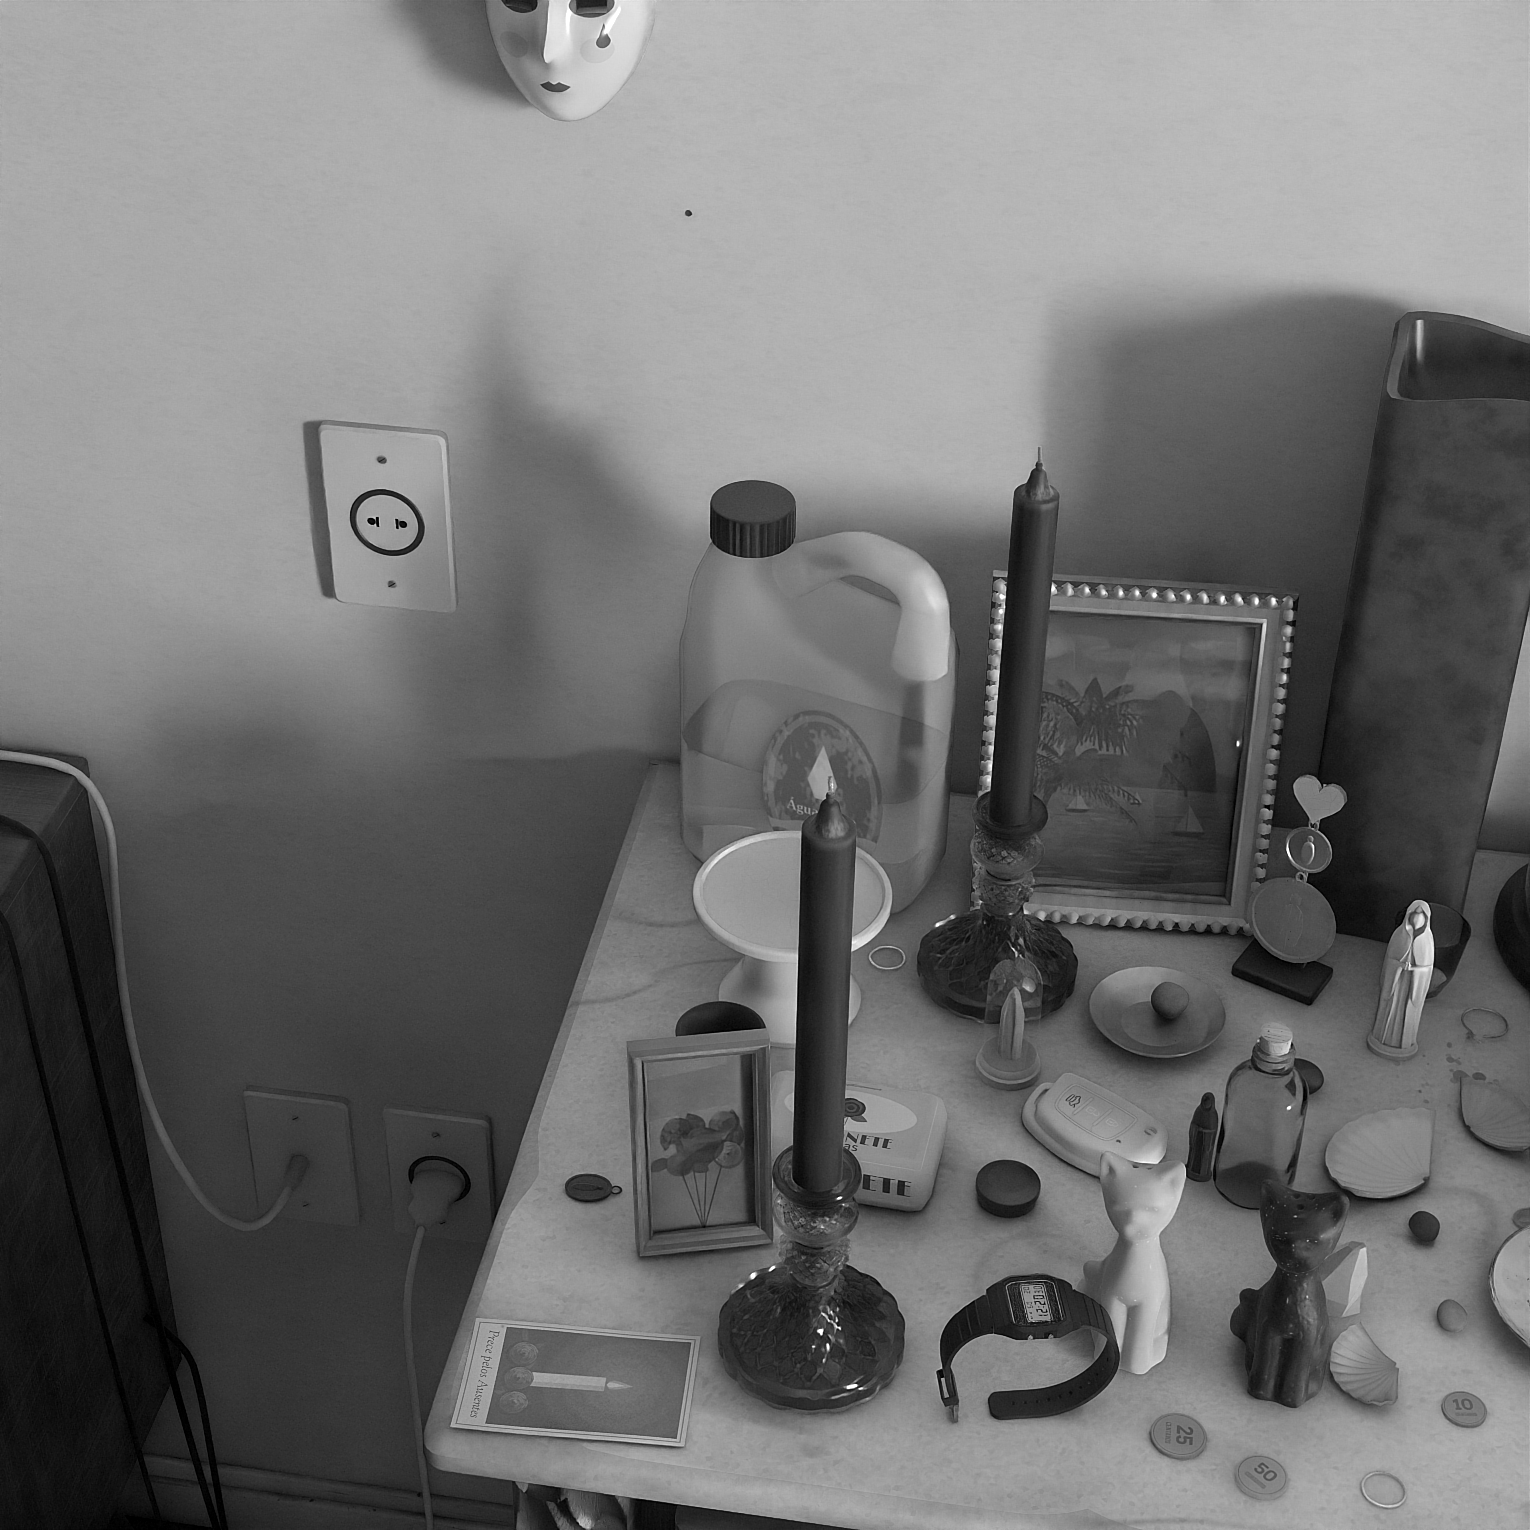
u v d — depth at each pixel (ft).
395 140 4.691
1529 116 4.344
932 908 4.940
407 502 5.089
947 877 5.015
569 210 4.715
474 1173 6.119
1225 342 4.659
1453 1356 4.083
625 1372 4.030
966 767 5.272
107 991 5.852
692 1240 4.228
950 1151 4.426
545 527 5.106
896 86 4.487
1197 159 4.476
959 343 4.742
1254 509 4.839
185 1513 7.010
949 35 4.421
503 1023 5.870
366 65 4.618
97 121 4.763
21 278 4.975
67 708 5.553
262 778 5.577
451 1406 3.976
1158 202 4.530
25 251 4.940
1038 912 4.887
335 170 4.743
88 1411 6.016
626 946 4.839
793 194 4.629
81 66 4.706
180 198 4.825
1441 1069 4.605
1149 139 4.469
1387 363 4.386
